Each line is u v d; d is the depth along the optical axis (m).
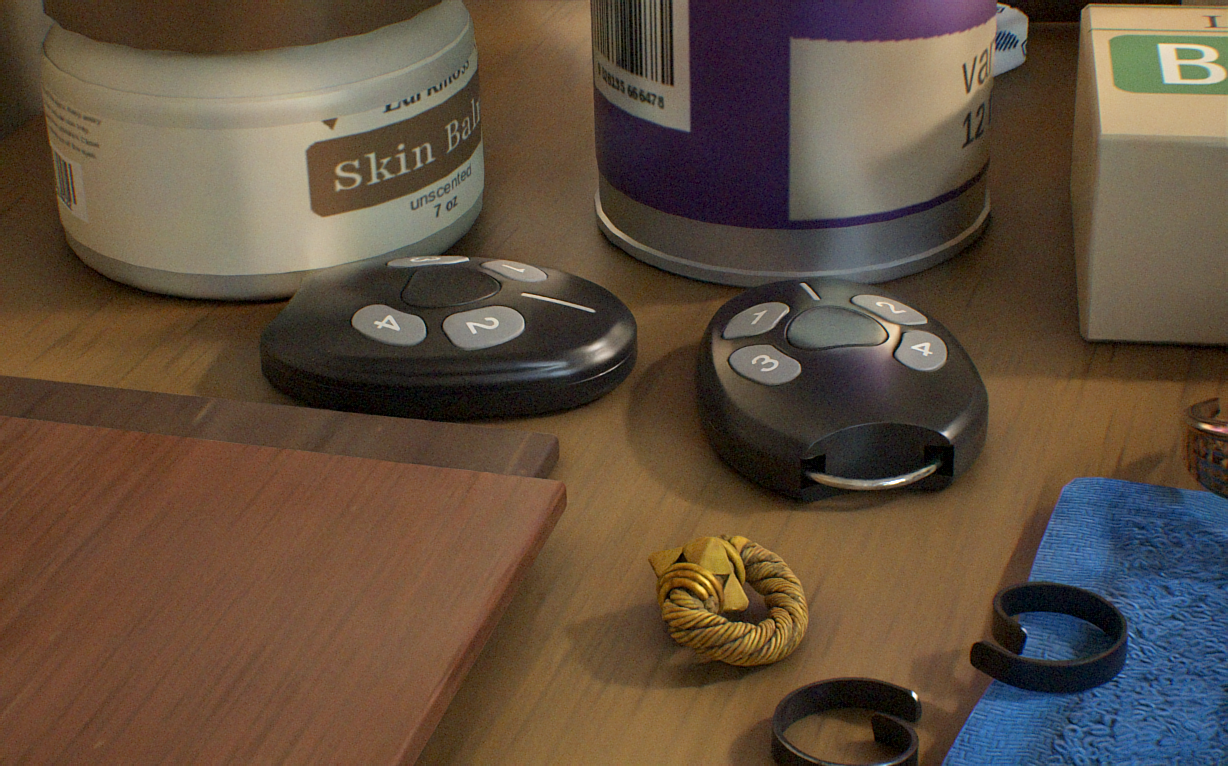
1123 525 0.316
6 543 0.310
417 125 0.390
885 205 0.387
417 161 0.393
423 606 0.294
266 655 0.286
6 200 0.435
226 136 0.378
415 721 0.273
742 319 0.356
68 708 0.277
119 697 0.279
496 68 0.489
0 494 0.322
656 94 0.386
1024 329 0.377
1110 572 0.306
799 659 0.298
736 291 0.392
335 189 0.385
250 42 0.373
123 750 0.270
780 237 0.388
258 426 0.346
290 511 0.316
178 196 0.384
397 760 0.267
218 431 0.345
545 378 0.352
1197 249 0.362
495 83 0.481
